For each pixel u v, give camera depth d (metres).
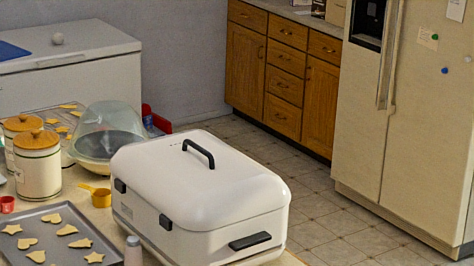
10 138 2.965
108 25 4.928
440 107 4.112
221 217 2.318
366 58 4.457
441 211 4.251
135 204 2.516
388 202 4.550
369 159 4.601
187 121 5.830
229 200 2.345
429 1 4.033
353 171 4.728
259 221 2.408
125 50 4.632
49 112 3.565
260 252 2.453
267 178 2.445
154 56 5.499
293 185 5.051
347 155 4.741
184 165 2.489
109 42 4.638
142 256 2.565
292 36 5.166
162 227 2.405
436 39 4.036
